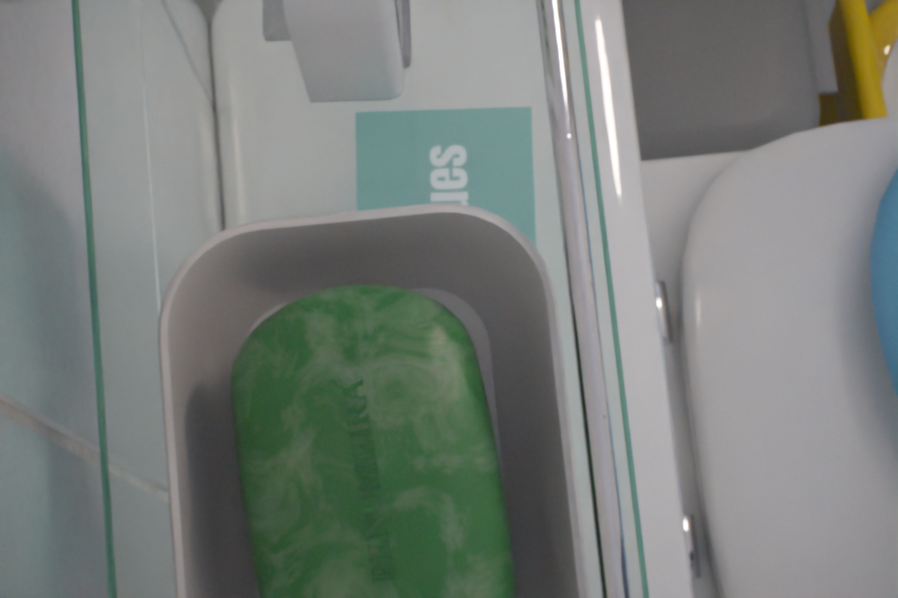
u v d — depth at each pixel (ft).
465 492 1.300
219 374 1.419
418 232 1.404
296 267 1.425
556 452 1.360
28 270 1.464
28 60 1.542
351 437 1.306
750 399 3.878
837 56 5.038
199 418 1.392
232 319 1.425
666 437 2.761
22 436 1.389
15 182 1.449
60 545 1.481
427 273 1.434
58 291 1.571
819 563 3.814
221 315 1.420
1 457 1.319
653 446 2.756
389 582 1.286
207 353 1.413
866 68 4.811
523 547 1.395
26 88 1.524
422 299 1.336
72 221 1.661
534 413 1.395
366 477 1.300
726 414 3.879
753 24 4.751
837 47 5.015
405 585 1.285
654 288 2.820
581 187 1.354
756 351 3.896
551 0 1.376
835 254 3.932
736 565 3.826
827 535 3.823
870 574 3.809
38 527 1.411
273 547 1.307
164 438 1.361
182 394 1.374
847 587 3.805
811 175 3.974
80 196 1.711
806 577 3.810
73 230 1.662
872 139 3.992
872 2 5.618
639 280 2.803
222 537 1.389
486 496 1.306
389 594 1.285
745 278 3.926
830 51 4.789
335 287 1.350
